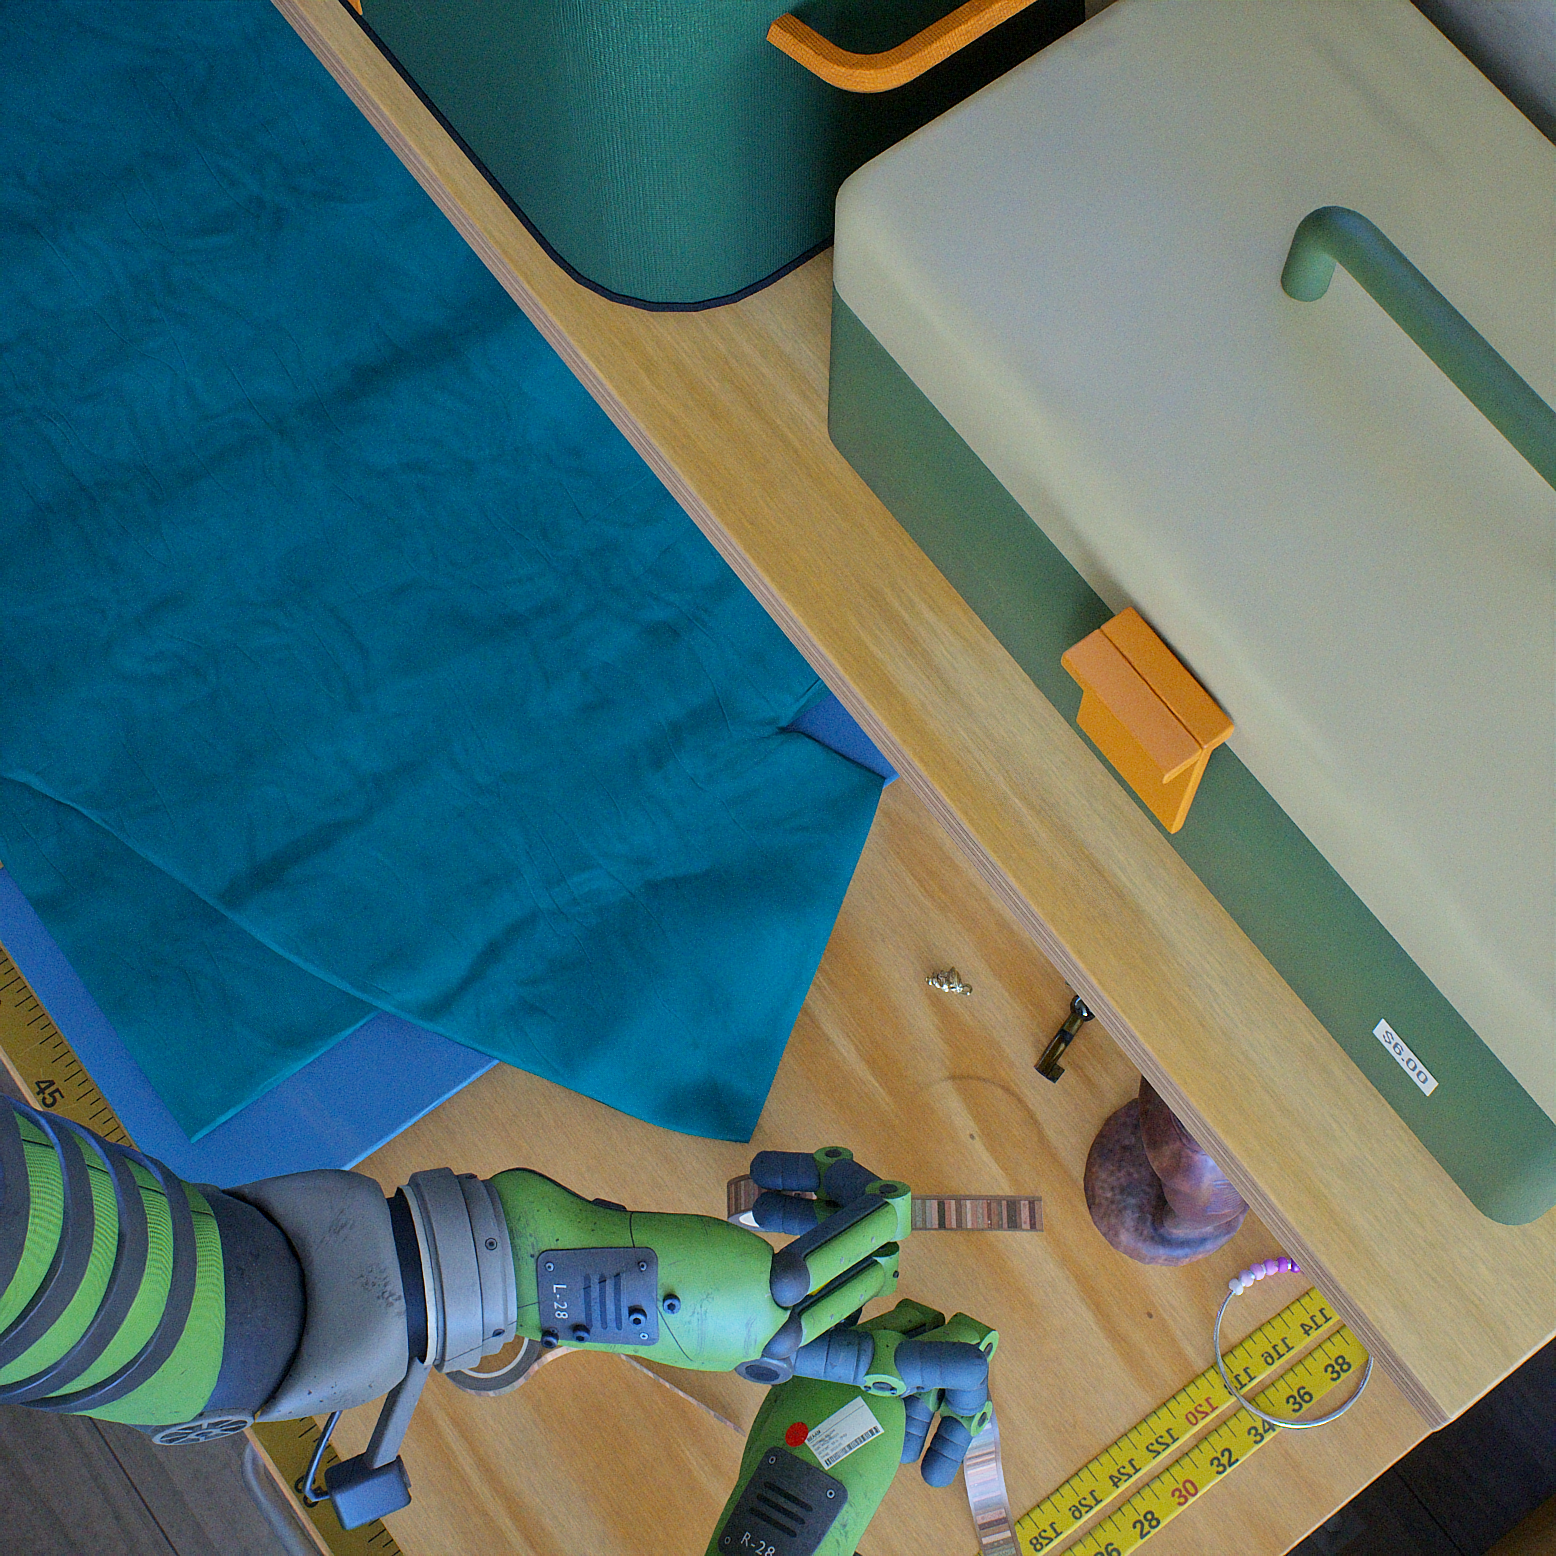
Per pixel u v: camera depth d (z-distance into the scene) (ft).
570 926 3.739
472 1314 2.868
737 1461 3.533
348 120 4.184
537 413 4.018
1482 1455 6.302
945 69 2.554
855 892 3.828
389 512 3.964
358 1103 3.666
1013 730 2.500
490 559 3.937
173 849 3.771
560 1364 3.579
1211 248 2.214
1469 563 2.108
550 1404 3.559
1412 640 2.083
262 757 3.819
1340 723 2.057
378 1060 3.688
